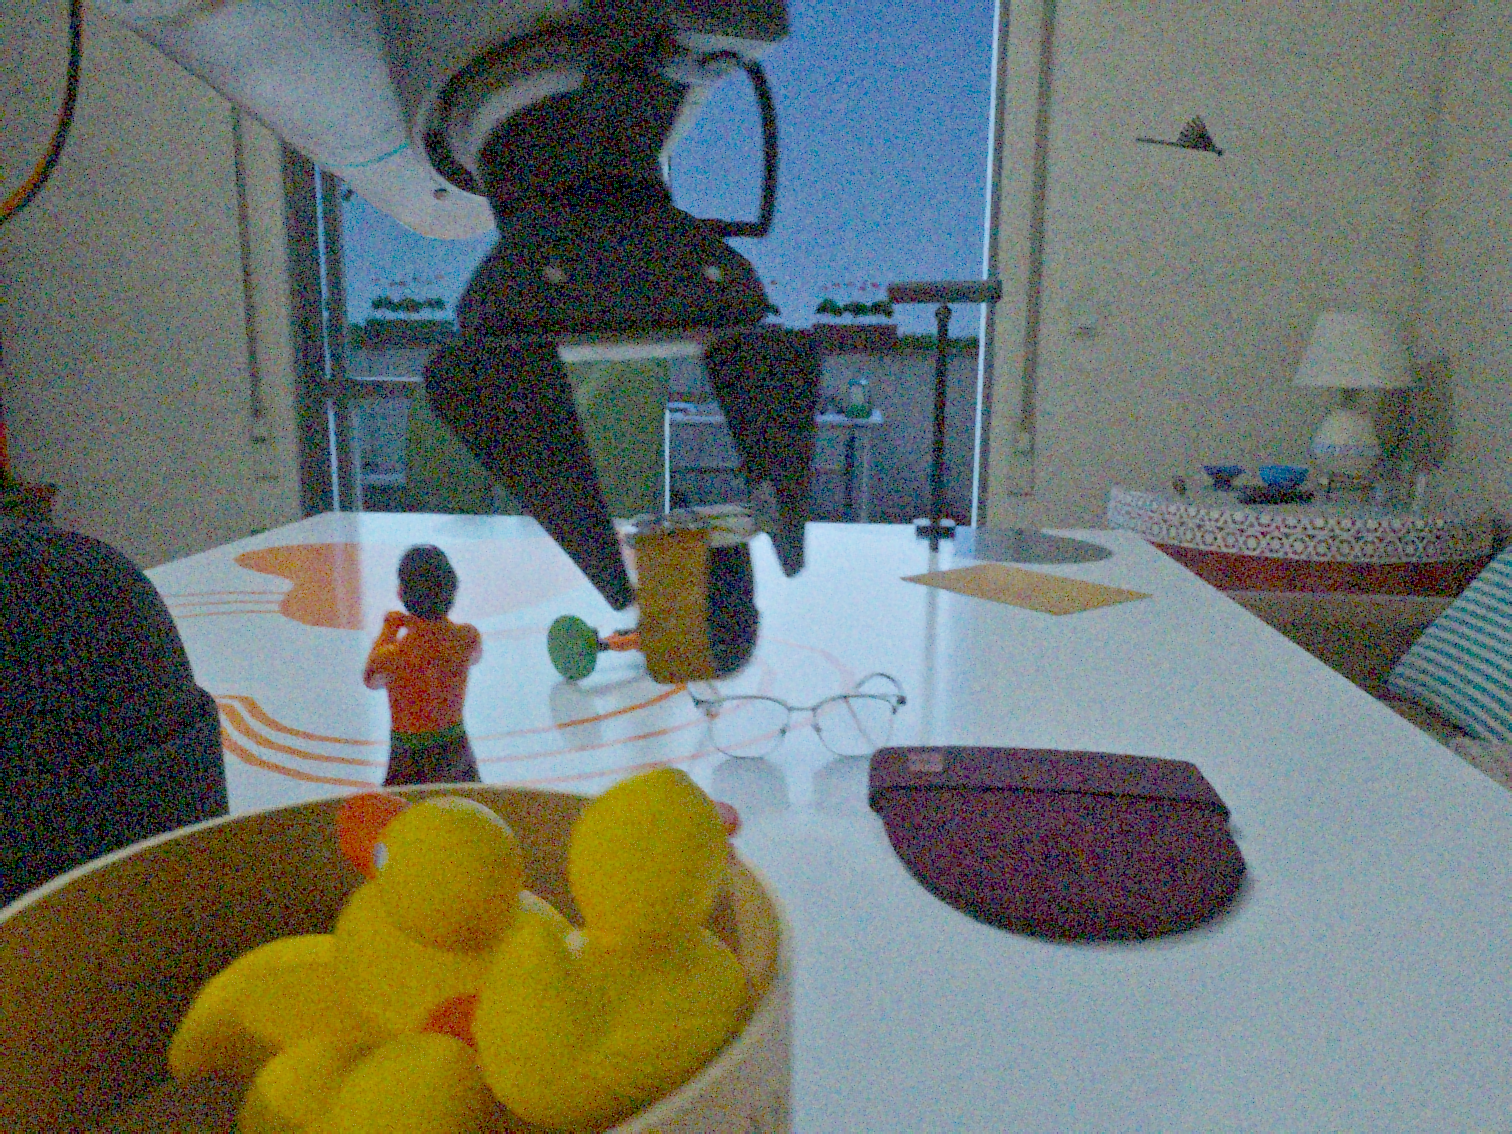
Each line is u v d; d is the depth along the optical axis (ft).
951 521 5.950
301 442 11.357
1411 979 1.762
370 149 1.662
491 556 5.074
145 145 10.850
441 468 10.313
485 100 1.252
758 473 1.286
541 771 2.566
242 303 11.052
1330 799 2.459
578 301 1.190
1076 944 1.853
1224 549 8.232
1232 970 1.782
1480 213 9.271
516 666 3.383
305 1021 1.282
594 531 1.140
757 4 1.062
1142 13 10.015
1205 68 10.057
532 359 1.160
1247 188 10.207
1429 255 10.078
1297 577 8.065
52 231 11.062
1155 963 1.799
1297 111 10.065
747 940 1.355
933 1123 1.425
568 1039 0.911
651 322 1.263
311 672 3.299
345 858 1.548
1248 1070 1.536
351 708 2.985
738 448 1.311
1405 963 1.808
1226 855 2.074
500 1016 0.921
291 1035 1.280
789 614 4.063
